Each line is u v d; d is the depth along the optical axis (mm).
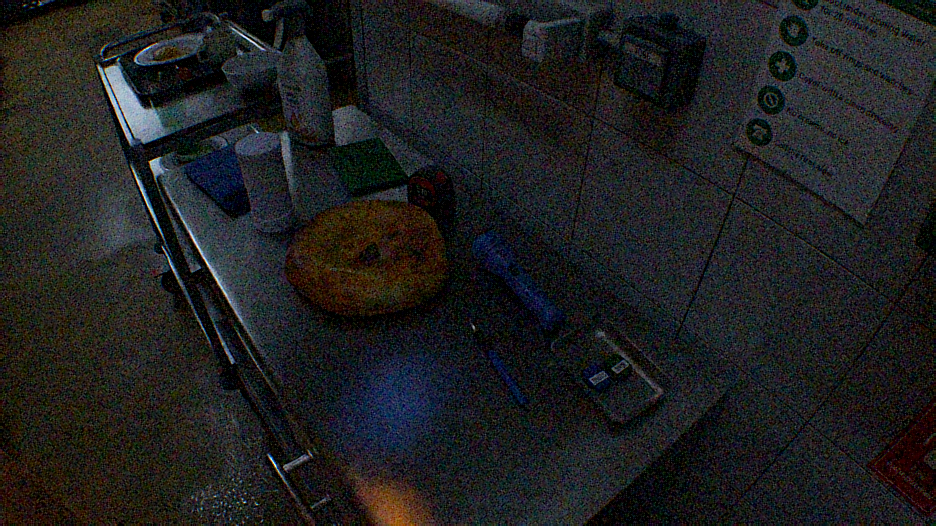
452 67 824
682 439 597
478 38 746
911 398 446
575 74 639
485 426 583
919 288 405
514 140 788
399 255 718
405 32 880
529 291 688
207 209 846
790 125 451
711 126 525
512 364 643
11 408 1501
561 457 557
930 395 426
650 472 584
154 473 1406
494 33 716
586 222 744
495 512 512
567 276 753
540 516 510
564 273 757
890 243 416
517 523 504
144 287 1941
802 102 431
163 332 1786
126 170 2540
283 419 998
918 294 408
